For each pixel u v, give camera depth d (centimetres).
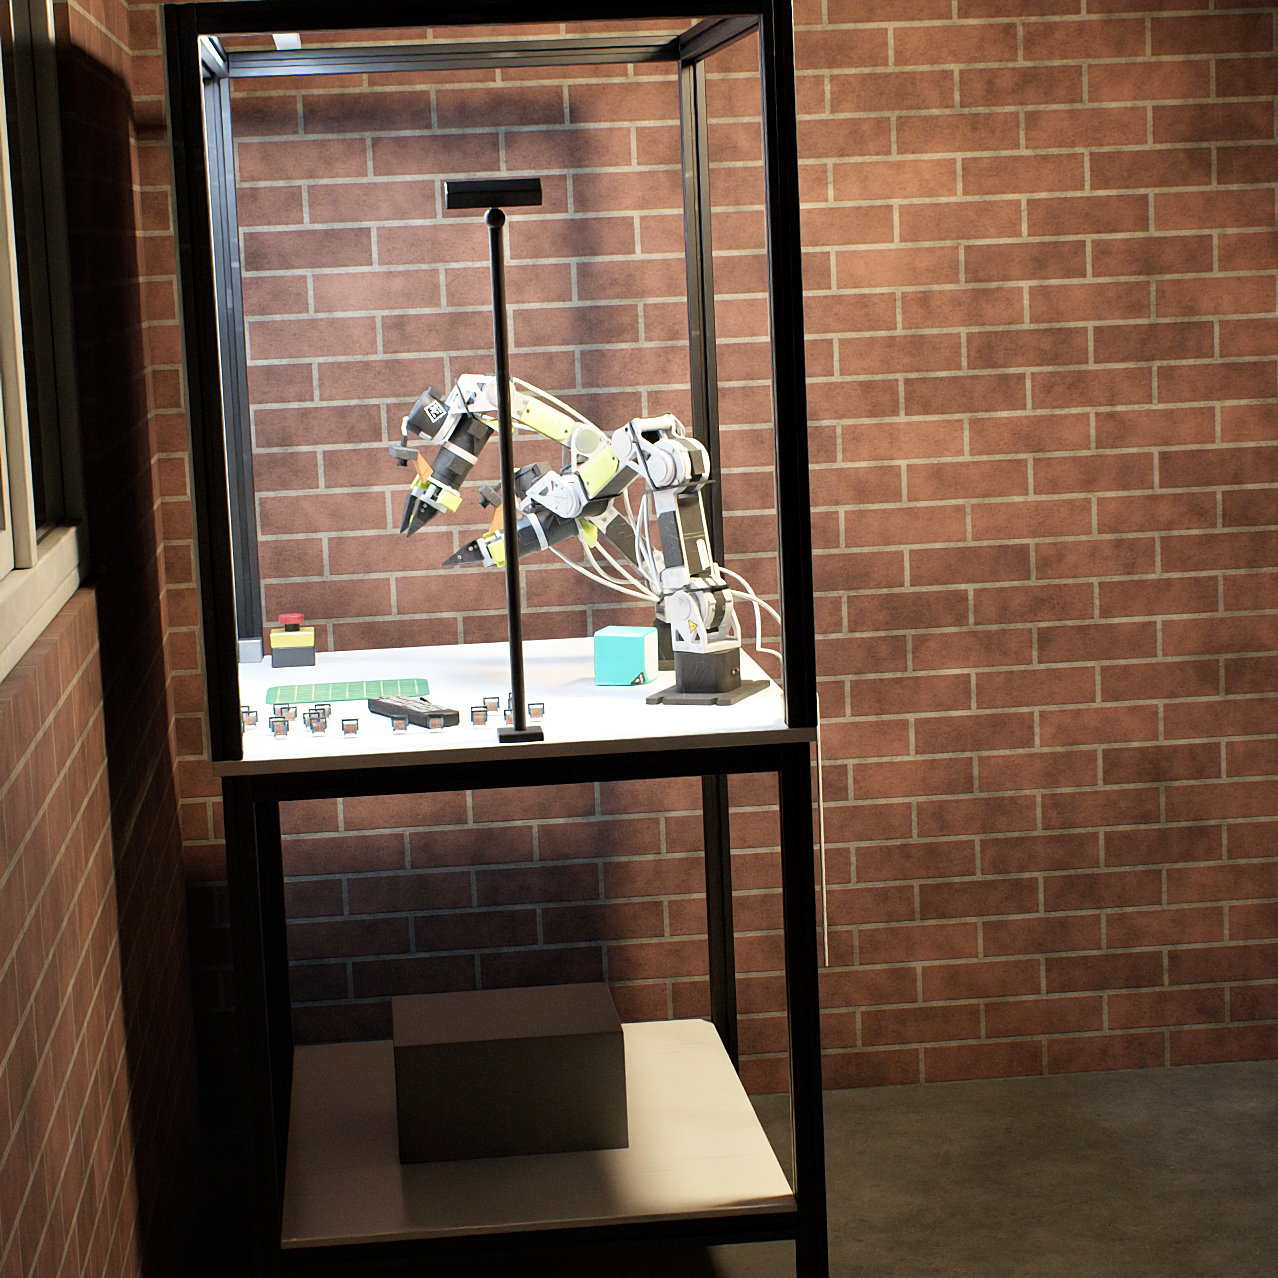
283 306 501.1
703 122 471.4
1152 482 519.3
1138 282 514.4
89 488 393.3
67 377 386.2
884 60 505.1
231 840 384.7
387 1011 519.0
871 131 506.5
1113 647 522.6
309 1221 399.7
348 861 514.8
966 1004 528.8
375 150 499.1
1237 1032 534.3
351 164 499.1
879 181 507.8
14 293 323.6
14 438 325.1
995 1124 505.0
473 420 437.7
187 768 510.0
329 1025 518.4
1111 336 515.2
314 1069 473.5
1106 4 507.4
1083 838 526.7
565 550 511.2
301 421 504.0
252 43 494.9
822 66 504.3
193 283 373.9
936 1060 529.6
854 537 515.6
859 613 517.5
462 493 508.2
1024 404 515.3
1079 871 527.5
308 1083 465.7
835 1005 526.5
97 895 357.9
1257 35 510.6
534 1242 396.7
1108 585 521.0
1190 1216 454.8
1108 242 512.9
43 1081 293.9
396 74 497.8
